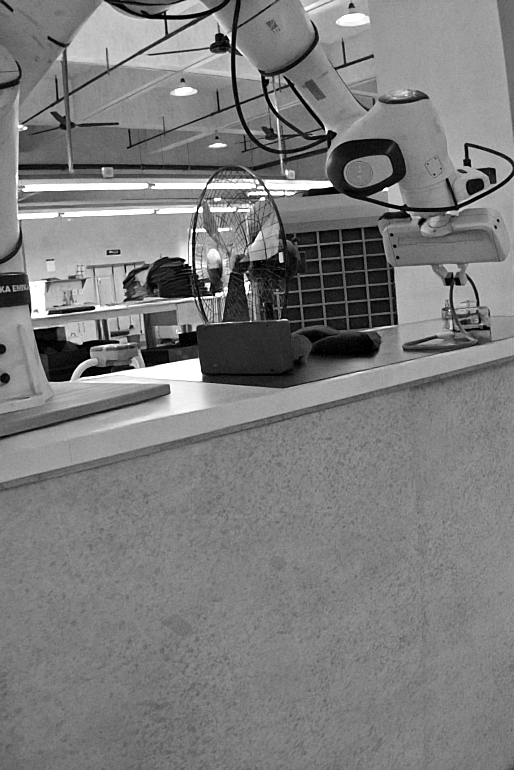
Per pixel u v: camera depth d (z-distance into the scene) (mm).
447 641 1074
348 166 1032
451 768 1113
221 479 763
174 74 10292
